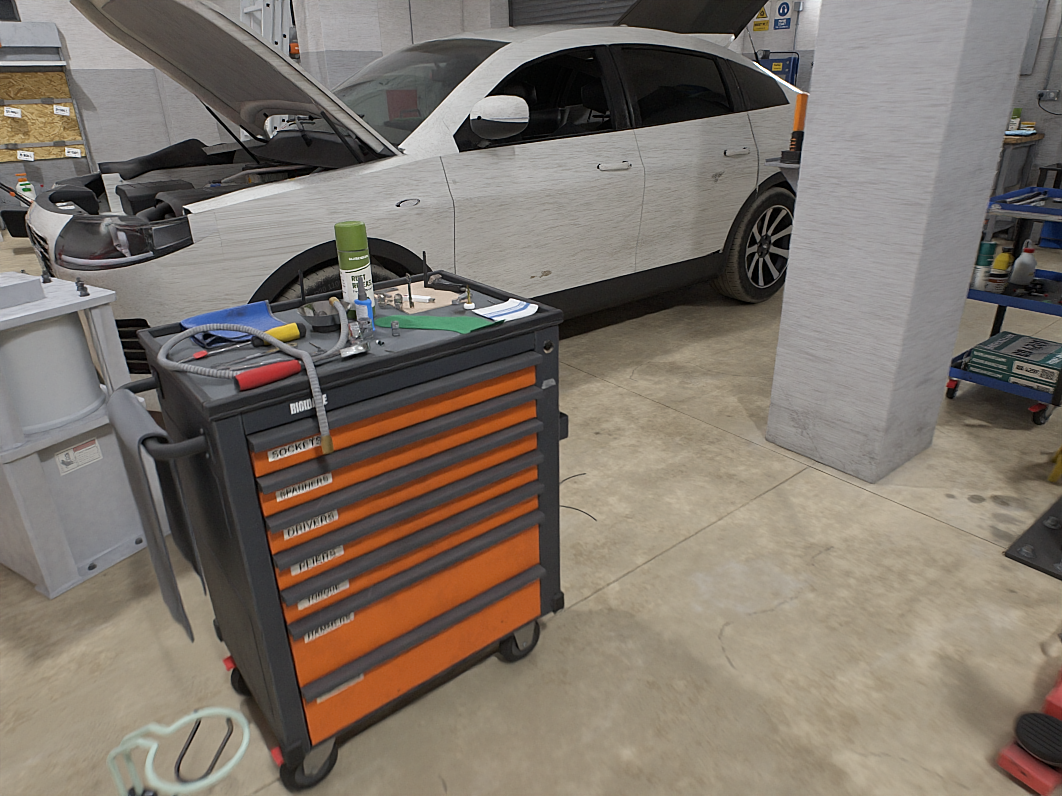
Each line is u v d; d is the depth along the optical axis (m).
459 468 1.436
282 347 1.307
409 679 1.531
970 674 1.783
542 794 1.508
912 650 1.861
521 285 3.421
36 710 1.741
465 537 1.506
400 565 1.416
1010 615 1.972
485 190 3.082
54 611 2.070
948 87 2.071
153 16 2.990
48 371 2.032
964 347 3.888
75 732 1.678
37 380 2.016
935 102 2.108
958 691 1.735
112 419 1.278
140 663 1.876
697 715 1.686
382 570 1.391
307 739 1.406
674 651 1.875
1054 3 5.665
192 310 2.520
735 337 4.114
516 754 1.599
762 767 1.556
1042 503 2.477
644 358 3.837
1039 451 2.814
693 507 2.500
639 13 8.815
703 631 1.940
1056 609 1.990
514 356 1.446
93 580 2.198
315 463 1.213
